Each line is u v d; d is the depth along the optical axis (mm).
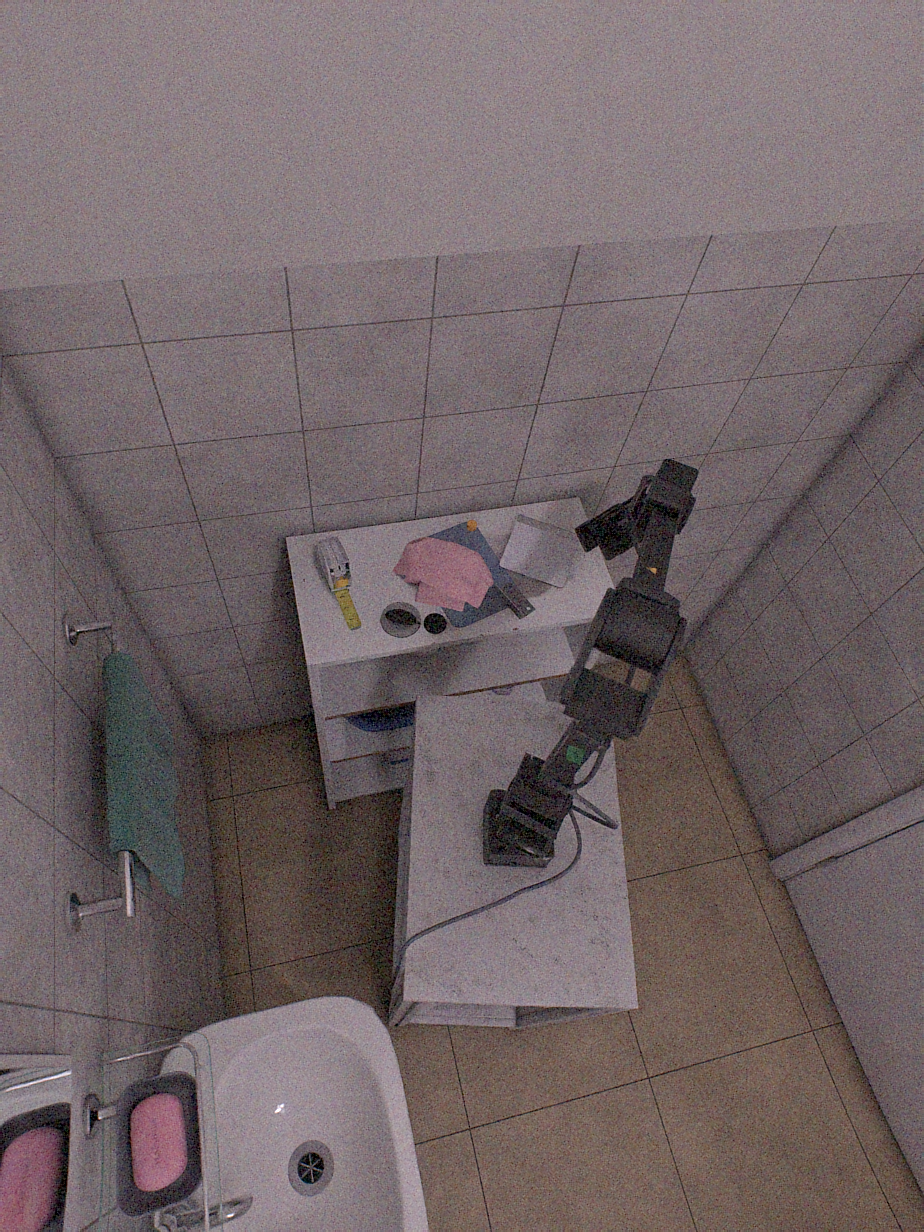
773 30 893
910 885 1687
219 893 2037
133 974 1164
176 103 813
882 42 941
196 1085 889
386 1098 1148
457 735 1297
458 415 1318
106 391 1112
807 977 2058
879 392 1540
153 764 1120
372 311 1096
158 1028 1255
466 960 1130
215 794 2161
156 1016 1255
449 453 1398
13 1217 670
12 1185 670
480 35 824
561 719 1327
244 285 1016
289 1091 1236
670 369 1343
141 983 1200
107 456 1220
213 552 1494
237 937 1989
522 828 1156
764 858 2204
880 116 1018
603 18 838
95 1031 956
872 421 1580
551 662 1729
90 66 771
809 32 906
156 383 1119
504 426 1369
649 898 2123
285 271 1012
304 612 1420
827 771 1900
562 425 1404
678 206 1063
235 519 1423
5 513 941
